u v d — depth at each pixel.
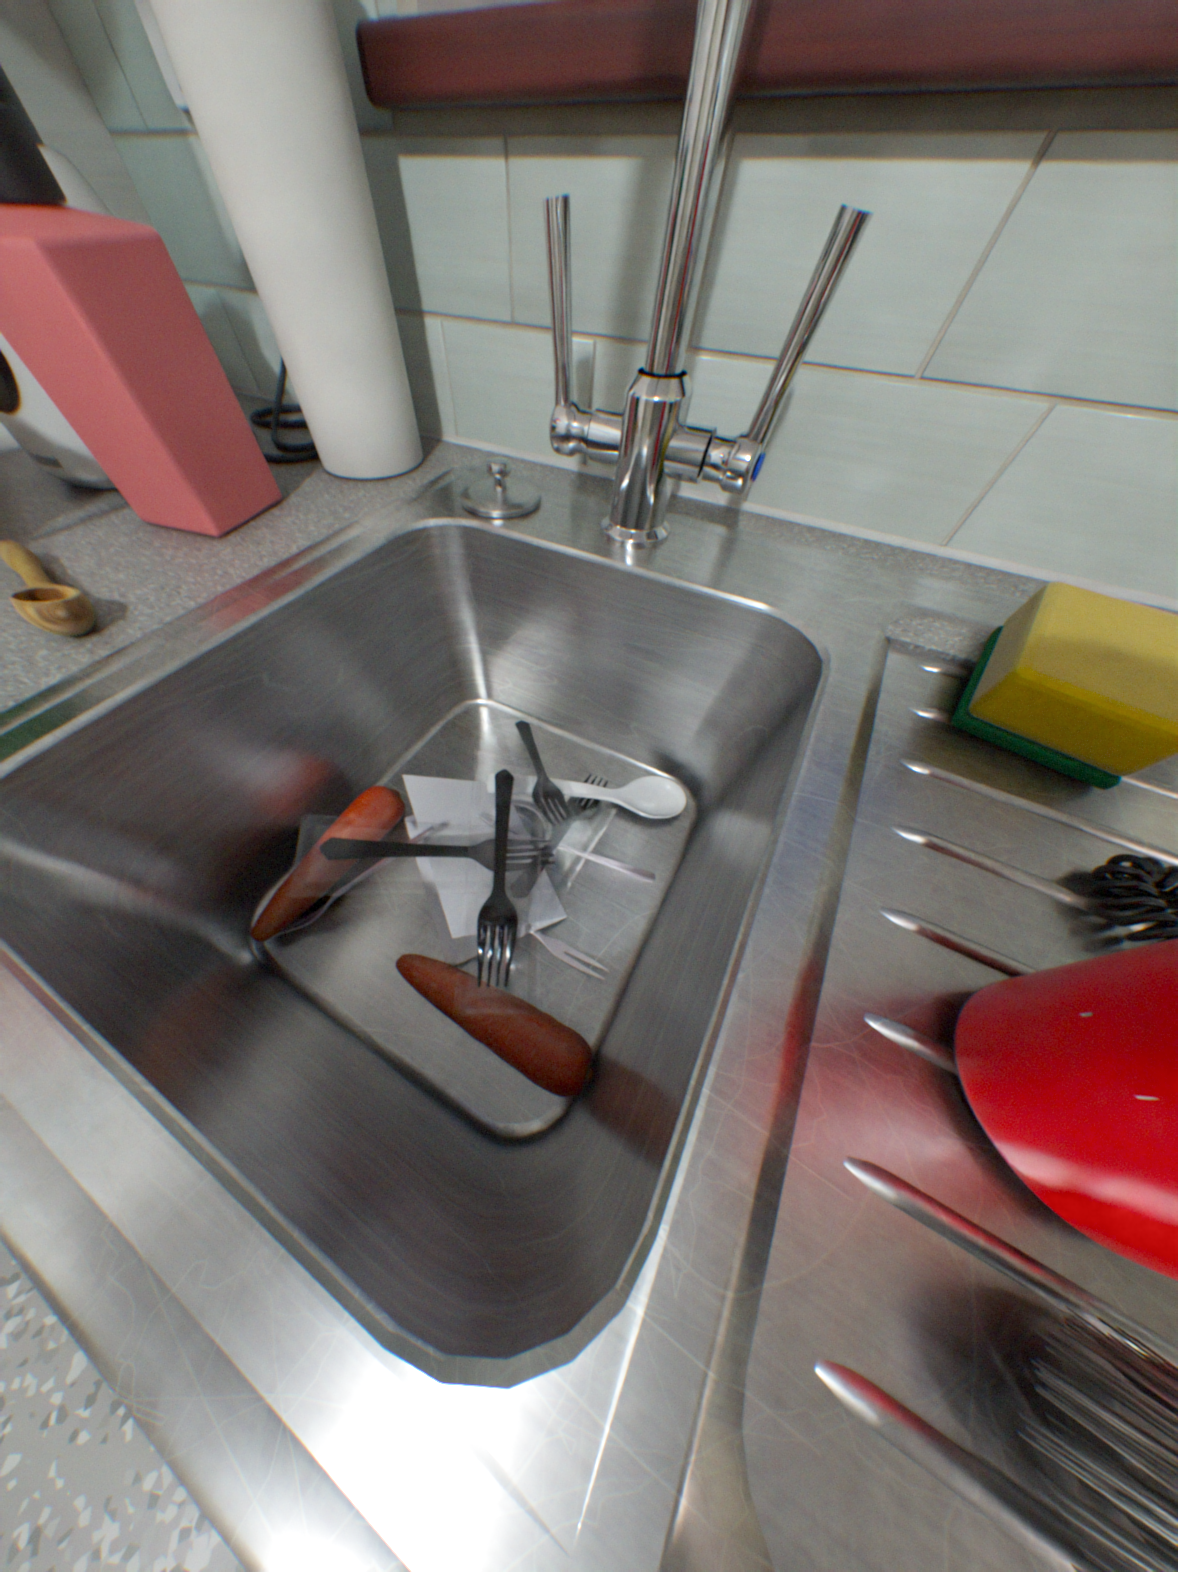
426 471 0.364
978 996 0.128
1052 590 0.203
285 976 0.293
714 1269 0.098
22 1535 0.080
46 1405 0.088
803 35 0.177
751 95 0.196
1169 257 0.185
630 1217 0.113
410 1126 0.195
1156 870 0.148
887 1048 0.129
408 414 0.340
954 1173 0.113
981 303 0.215
